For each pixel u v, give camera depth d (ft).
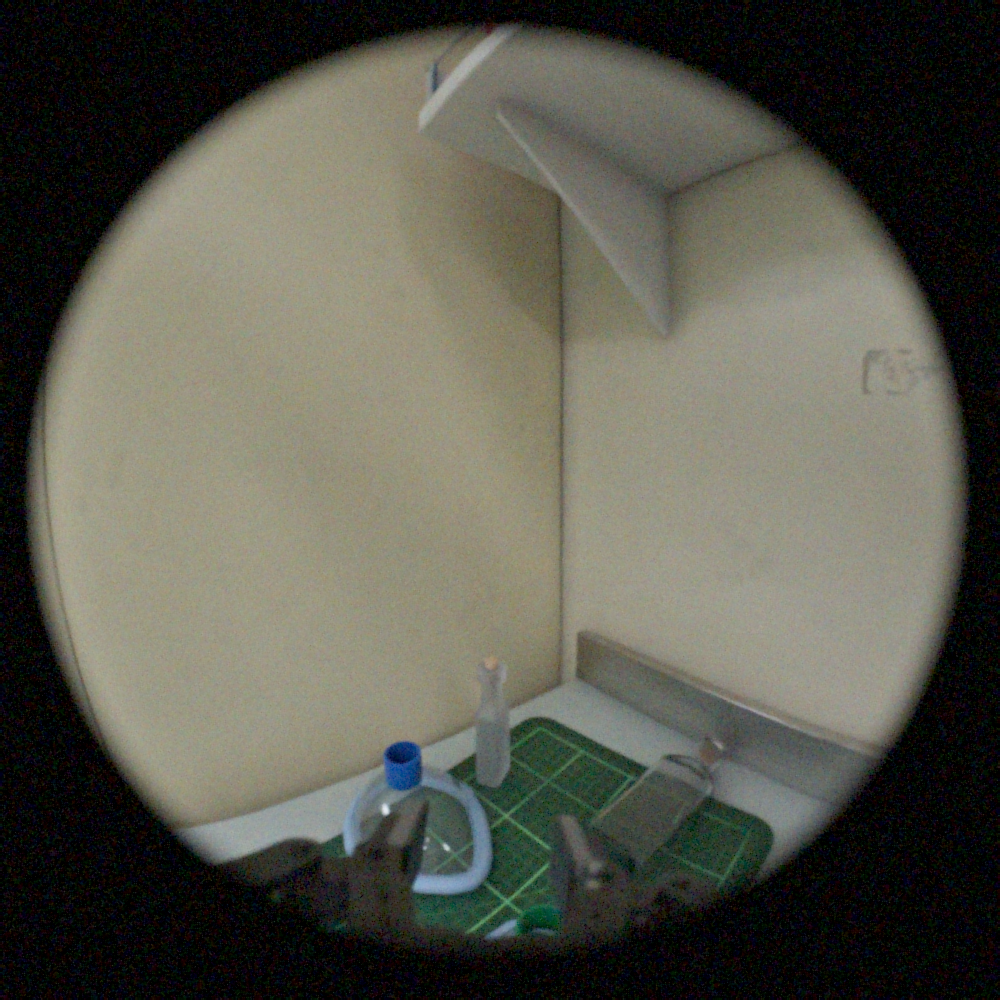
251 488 1.009
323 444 1.107
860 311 0.821
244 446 0.991
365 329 1.146
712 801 0.943
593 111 0.833
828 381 0.900
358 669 1.213
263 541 1.035
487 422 1.419
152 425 0.867
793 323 0.949
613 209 1.035
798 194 0.881
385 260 1.160
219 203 0.889
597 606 1.563
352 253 1.102
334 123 1.021
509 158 1.017
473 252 1.330
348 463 1.151
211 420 0.942
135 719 0.862
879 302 0.782
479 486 1.420
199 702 0.957
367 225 1.117
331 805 0.971
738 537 1.115
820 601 0.947
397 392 1.219
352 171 1.072
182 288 0.871
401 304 1.202
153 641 0.891
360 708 1.224
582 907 0.230
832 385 0.894
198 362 0.912
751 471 1.074
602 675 1.487
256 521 1.022
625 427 1.400
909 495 0.778
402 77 1.112
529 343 1.501
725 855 0.773
